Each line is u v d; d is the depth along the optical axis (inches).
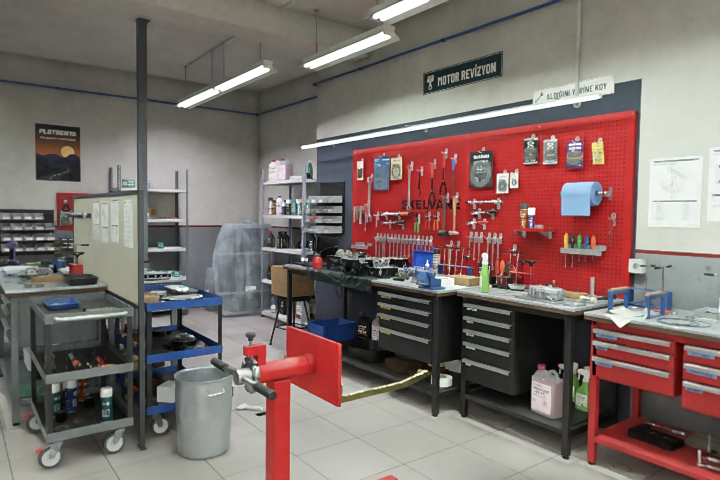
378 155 214.57
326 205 246.68
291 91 301.17
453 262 183.40
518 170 161.64
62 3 193.61
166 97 299.99
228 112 322.13
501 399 145.60
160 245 288.42
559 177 150.84
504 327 136.89
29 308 141.50
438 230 188.80
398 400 163.23
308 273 199.14
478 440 134.99
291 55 253.66
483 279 144.30
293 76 292.60
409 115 201.71
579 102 146.92
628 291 125.74
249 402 159.76
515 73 163.60
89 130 277.49
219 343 142.00
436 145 188.84
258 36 196.70
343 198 235.59
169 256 304.98
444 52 186.89
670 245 129.12
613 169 138.50
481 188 173.13
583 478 116.11
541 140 155.23
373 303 221.05
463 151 180.76
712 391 101.61
